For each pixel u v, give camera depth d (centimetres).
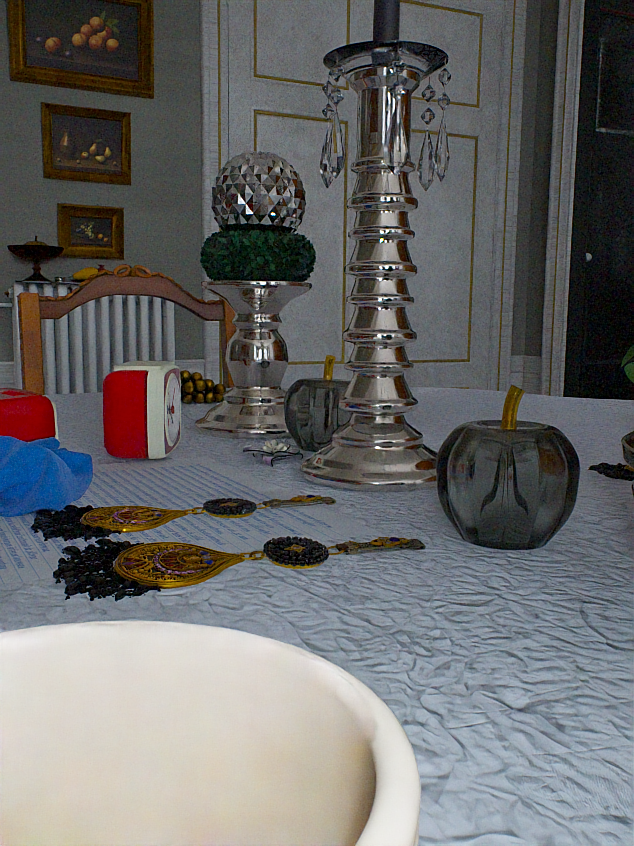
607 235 469.2
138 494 59.5
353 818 13.0
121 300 339.9
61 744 15.9
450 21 411.7
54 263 347.0
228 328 147.4
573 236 421.3
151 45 347.8
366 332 63.4
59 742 15.9
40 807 15.9
